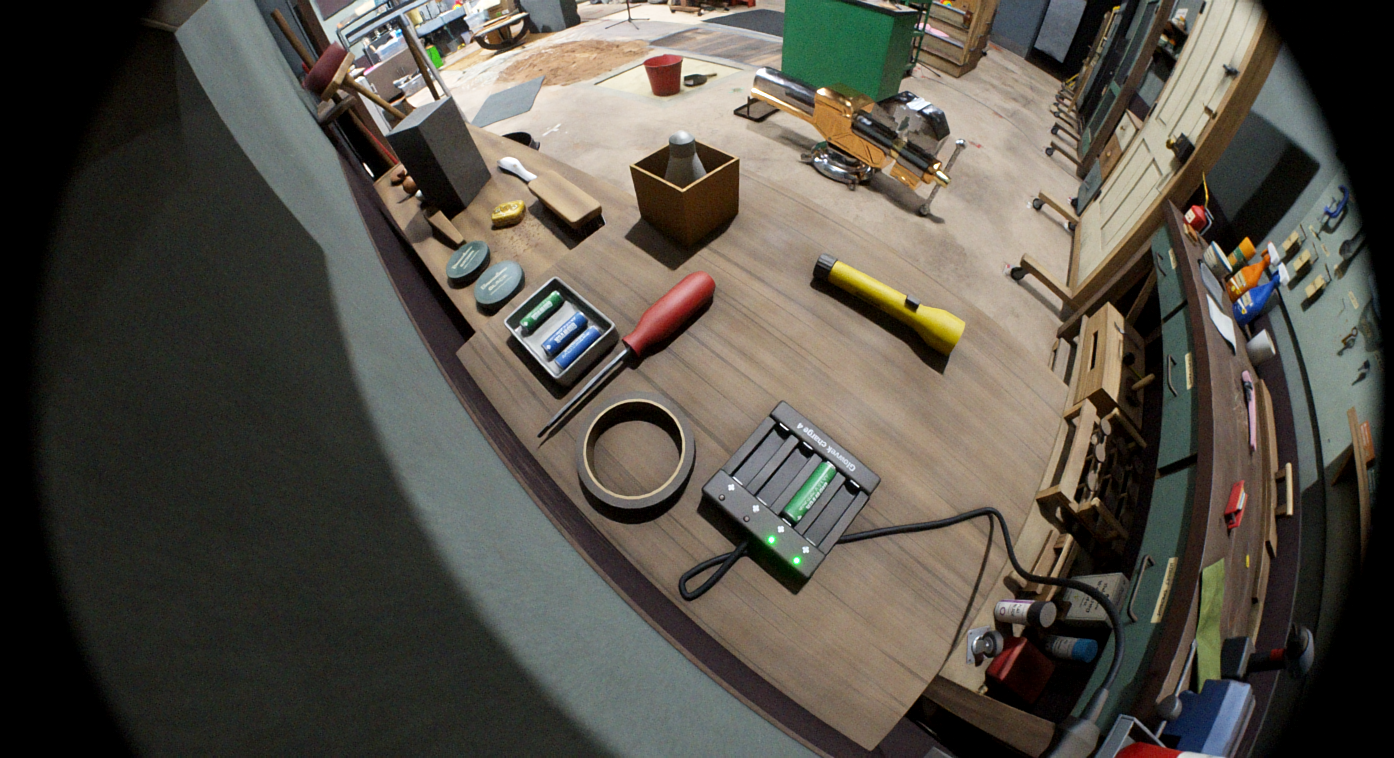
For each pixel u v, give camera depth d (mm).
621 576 217
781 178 1759
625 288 374
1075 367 1033
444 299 744
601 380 334
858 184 1734
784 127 1986
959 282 1459
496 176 625
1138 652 234
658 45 2861
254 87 106
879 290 327
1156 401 833
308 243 134
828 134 1614
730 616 253
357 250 247
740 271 375
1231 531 189
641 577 256
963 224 1615
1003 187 1776
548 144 2071
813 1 1426
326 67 404
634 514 287
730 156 346
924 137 1259
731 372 331
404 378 168
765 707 169
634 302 366
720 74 2439
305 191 171
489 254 513
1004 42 3787
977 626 754
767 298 360
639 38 3046
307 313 98
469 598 82
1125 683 218
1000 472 279
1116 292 932
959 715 522
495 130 2292
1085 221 1364
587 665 100
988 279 1465
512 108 2440
